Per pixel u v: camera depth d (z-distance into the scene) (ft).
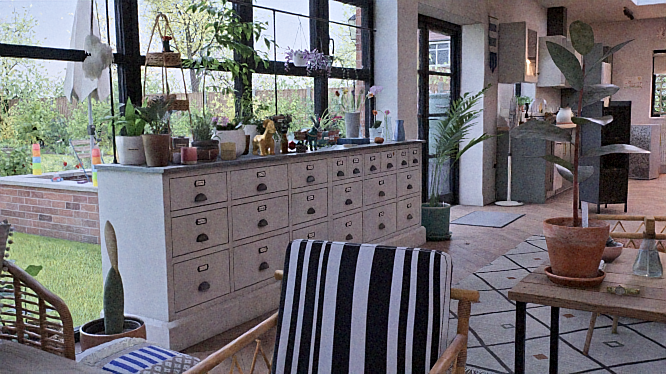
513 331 10.620
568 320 11.134
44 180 21.344
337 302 6.378
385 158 15.733
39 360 5.815
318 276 6.522
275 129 11.796
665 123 35.580
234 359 6.017
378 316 6.180
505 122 26.481
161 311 9.952
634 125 32.653
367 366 6.130
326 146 14.876
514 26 24.829
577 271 5.477
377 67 18.288
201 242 10.415
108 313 8.792
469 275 14.279
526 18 28.345
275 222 12.077
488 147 24.921
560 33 30.929
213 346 10.166
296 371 6.436
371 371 6.107
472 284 13.504
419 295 6.068
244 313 11.294
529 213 22.655
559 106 34.175
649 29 35.507
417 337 6.000
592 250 5.413
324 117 14.809
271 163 11.872
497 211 23.193
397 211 16.447
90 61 10.121
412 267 6.151
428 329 5.983
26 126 67.866
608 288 5.298
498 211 23.190
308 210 12.964
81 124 63.797
